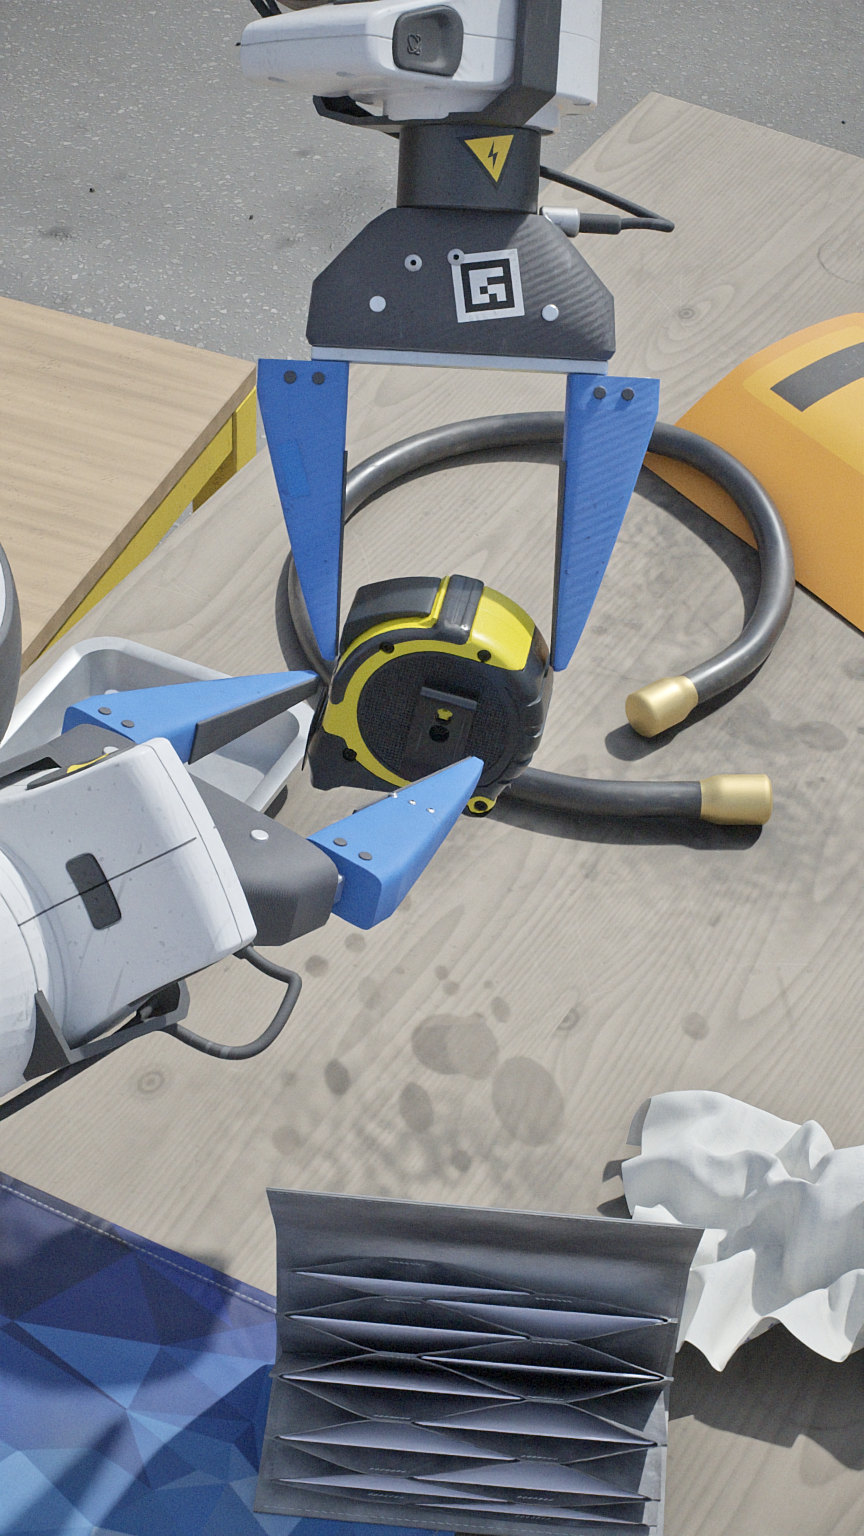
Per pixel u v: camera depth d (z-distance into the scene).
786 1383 1.083
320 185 3.254
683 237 1.674
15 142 3.305
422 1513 1.030
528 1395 1.017
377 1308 1.032
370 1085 1.187
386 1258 1.034
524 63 0.962
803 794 1.325
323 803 1.310
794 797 1.324
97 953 0.810
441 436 1.491
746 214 1.696
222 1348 1.083
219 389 1.666
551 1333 1.038
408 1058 1.198
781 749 1.348
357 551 1.445
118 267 3.115
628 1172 1.137
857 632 1.413
